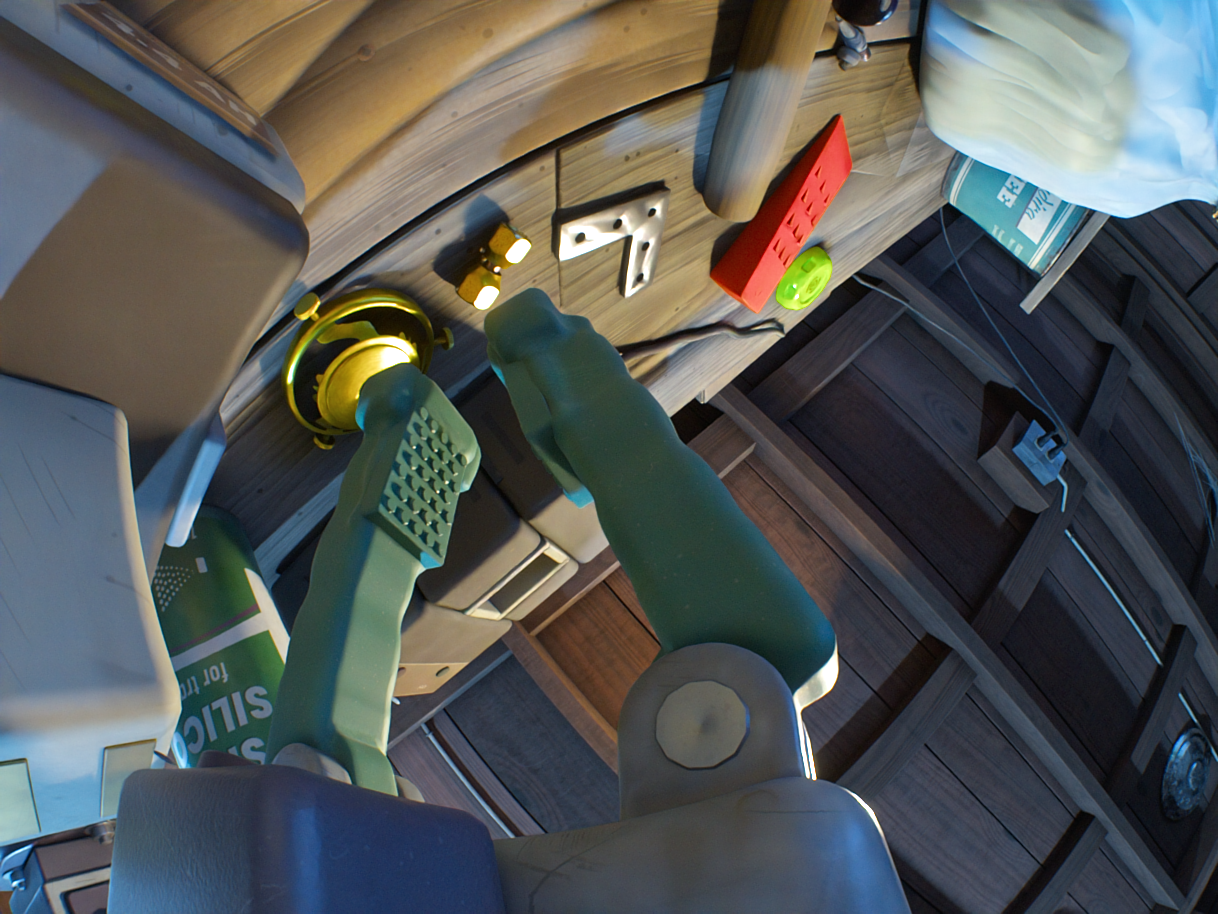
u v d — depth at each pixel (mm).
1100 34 113
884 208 421
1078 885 603
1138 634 846
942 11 173
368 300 143
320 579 82
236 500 157
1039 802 723
